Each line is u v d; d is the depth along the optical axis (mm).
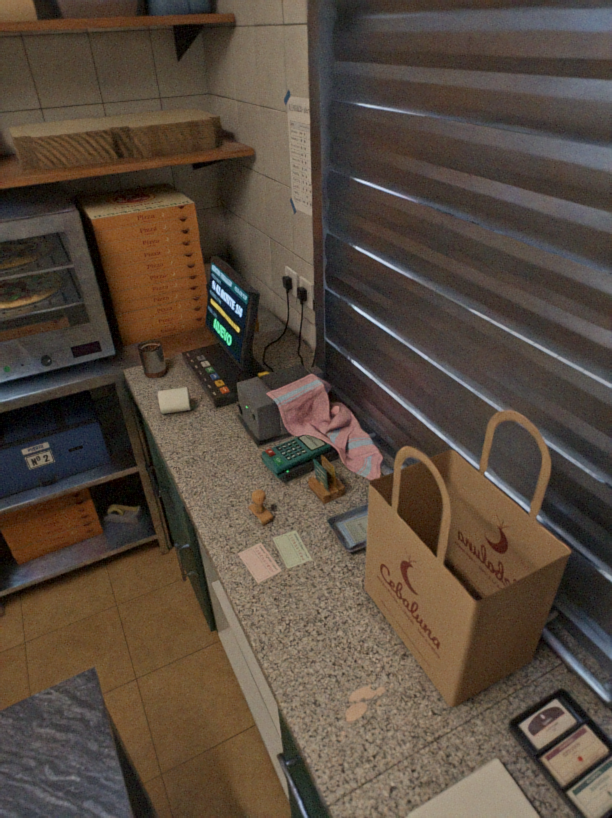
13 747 998
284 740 1118
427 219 1079
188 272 1927
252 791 1623
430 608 858
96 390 2464
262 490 1224
